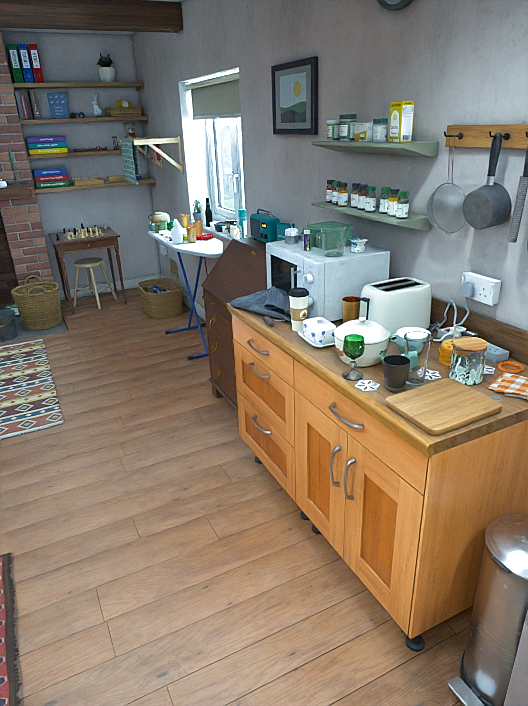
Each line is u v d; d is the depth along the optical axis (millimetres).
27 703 1683
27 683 1744
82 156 5215
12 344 4513
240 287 2846
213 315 3159
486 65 1656
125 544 2305
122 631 1909
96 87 4991
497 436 1475
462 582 1689
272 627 1899
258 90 3019
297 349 1938
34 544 2327
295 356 1928
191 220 4620
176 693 1693
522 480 1625
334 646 1822
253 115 3141
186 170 4448
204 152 4455
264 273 2729
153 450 2960
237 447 2955
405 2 1858
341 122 2187
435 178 1950
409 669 1736
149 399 3512
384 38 2030
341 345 1766
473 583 1724
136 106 5269
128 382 3757
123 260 5771
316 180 2677
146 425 3210
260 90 2998
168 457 2893
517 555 1384
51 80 4869
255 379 2420
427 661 1759
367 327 1763
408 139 1902
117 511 2504
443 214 1953
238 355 2532
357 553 1868
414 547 1537
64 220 5355
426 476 1418
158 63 4498
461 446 1415
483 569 1498
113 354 4228
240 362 2528
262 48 2876
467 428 1410
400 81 2003
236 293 2847
